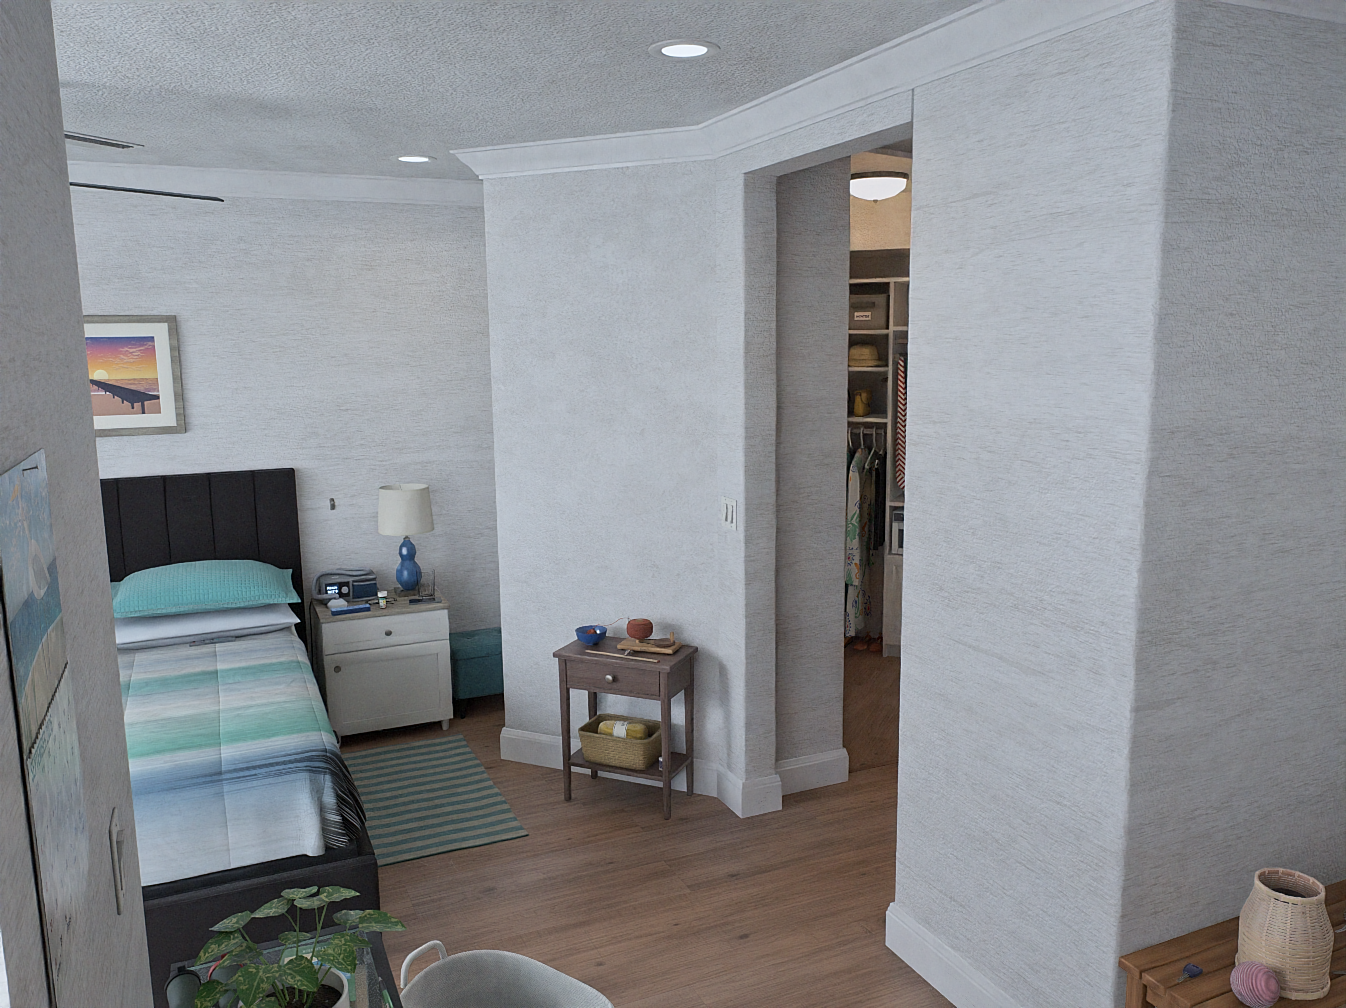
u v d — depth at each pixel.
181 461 4.654
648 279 3.960
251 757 3.033
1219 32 2.064
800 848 3.740
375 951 1.905
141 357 4.511
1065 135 2.277
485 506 5.258
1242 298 2.197
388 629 4.685
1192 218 2.105
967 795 2.758
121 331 4.466
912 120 2.756
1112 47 2.145
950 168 2.627
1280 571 2.373
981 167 2.525
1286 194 2.208
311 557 4.944
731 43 2.670
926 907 2.963
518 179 4.119
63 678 1.007
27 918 0.777
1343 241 2.303
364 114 3.451
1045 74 2.316
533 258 4.146
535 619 4.405
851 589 5.835
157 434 4.575
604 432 4.136
